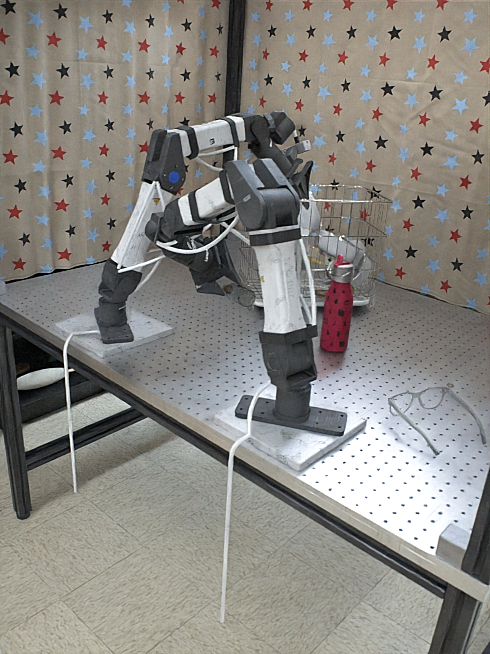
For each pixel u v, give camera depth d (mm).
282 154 1507
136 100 1854
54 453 1965
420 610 1694
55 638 1541
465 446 1078
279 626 1622
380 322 1593
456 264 1721
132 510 2020
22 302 1581
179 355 1346
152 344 1390
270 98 2020
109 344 1339
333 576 1799
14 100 1568
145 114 1881
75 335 1372
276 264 1009
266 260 1022
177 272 1879
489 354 1444
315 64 1875
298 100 1963
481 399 1236
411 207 1775
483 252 1670
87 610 1632
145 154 1928
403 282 1860
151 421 2533
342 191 1934
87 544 1862
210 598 1698
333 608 1688
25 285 1699
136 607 1653
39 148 1666
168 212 1189
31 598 1655
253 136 1434
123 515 1994
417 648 1575
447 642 865
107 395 2708
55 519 1955
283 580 1775
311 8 1839
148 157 1369
